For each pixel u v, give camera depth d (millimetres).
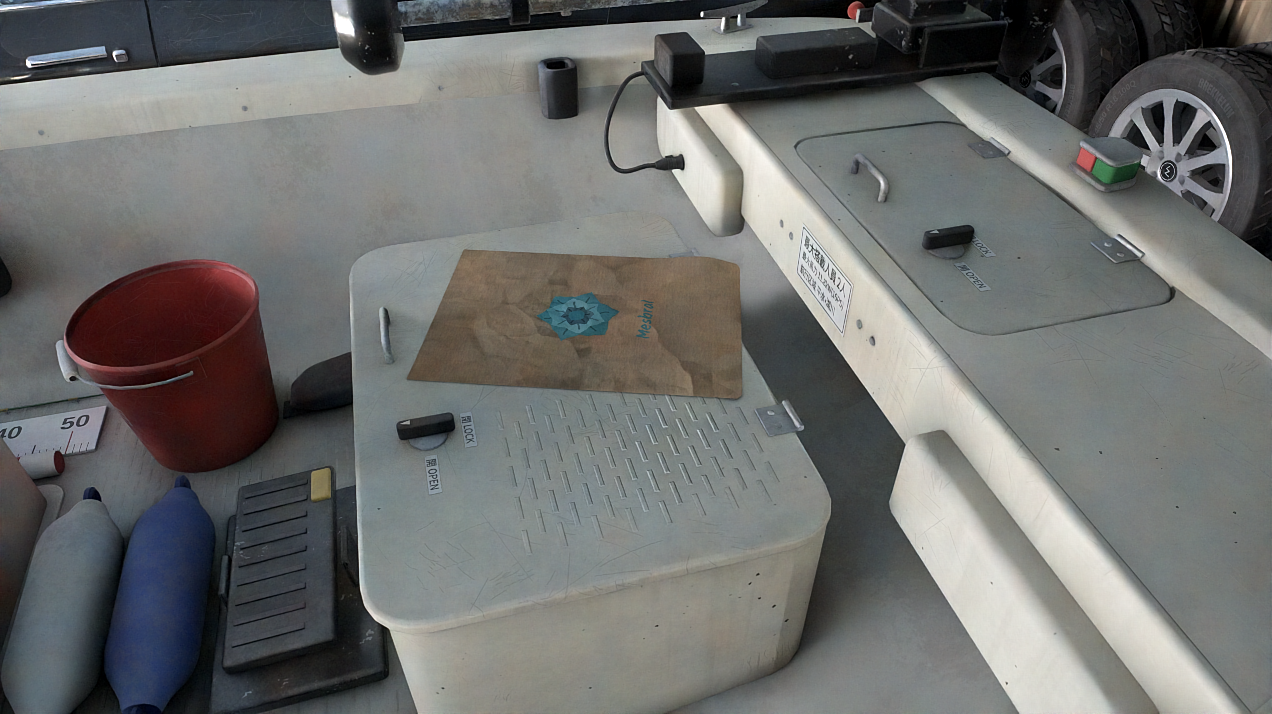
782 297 1307
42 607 962
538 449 842
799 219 1006
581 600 739
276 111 1328
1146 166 2646
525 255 1104
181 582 1006
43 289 1357
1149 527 618
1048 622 625
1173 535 612
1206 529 615
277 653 923
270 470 1256
